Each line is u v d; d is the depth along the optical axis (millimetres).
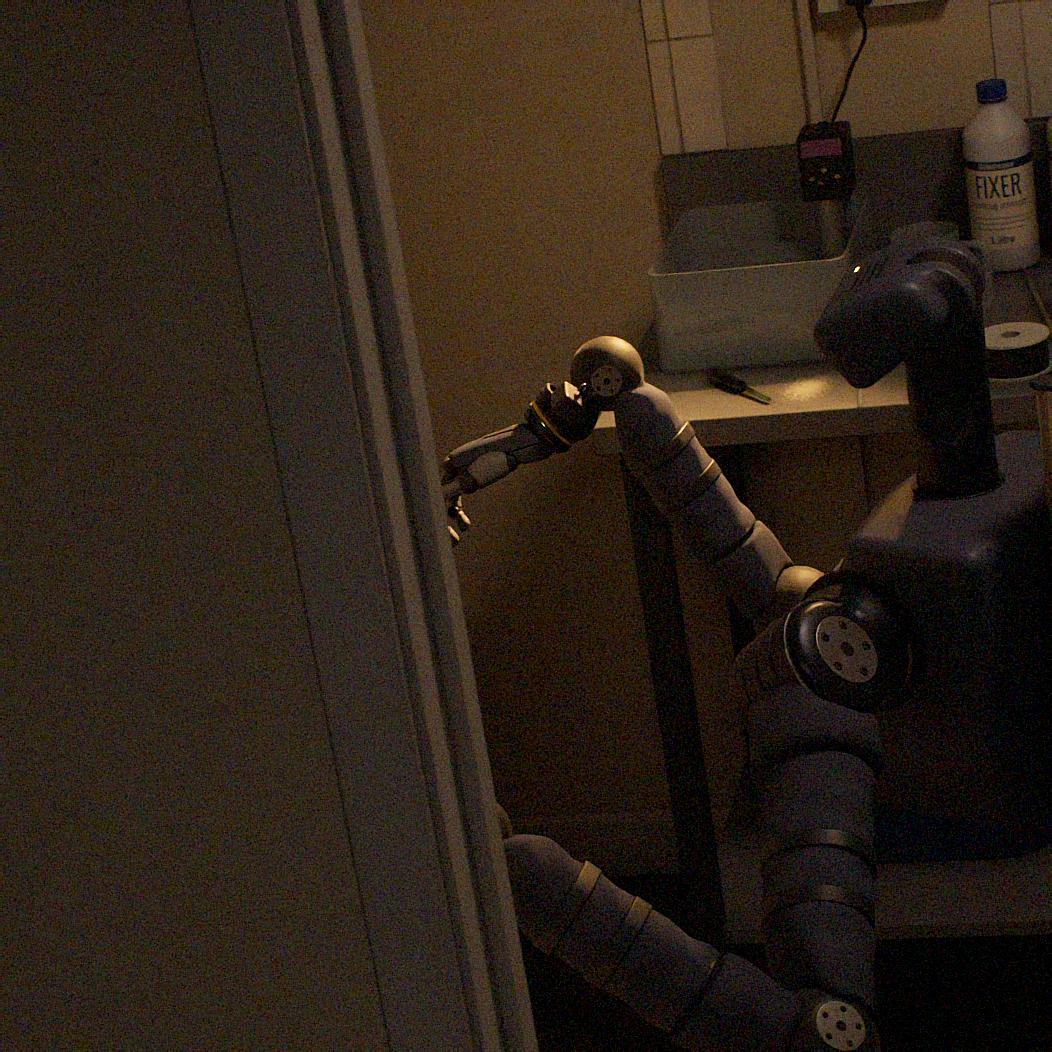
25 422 1642
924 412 2421
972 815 2426
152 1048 1787
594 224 3843
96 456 1641
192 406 1616
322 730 1676
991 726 2353
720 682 4055
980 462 2420
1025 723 2390
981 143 3546
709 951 2132
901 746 2416
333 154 1573
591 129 3795
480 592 4083
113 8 1538
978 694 2344
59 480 1651
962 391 2407
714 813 4123
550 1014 3846
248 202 1563
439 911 1709
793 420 3226
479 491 4025
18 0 1548
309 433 1607
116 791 1722
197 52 1538
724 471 3849
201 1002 1766
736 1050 2115
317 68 1555
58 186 1583
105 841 1737
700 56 3722
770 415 3230
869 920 2196
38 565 1675
